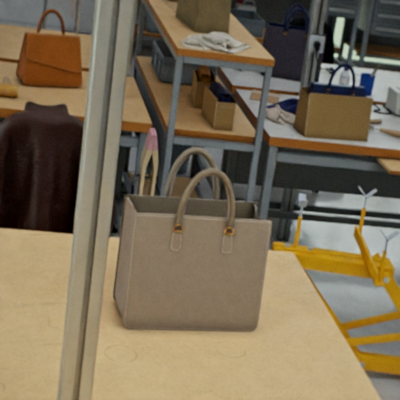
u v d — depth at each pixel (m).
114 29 1.713
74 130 3.777
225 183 2.305
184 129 4.517
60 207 3.871
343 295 5.156
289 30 5.702
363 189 5.638
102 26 1.690
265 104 4.512
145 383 2.153
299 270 2.847
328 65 6.314
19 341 2.236
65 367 1.867
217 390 2.173
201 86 4.856
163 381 2.172
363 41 9.423
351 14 9.325
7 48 5.402
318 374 2.309
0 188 3.737
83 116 4.459
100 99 1.727
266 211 4.751
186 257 2.350
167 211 2.437
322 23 5.356
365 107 4.757
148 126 4.521
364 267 4.209
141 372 2.192
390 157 4.762
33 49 4.750
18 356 2.176
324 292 5.153
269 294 2.666
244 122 4.782
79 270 1.814
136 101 4.828
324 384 2.271
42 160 3.729
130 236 2.373
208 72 4.906
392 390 4.328
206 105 4.715
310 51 5.361
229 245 2.367
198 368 2.247
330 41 6.825
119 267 2.436
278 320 2.532
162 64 5.221
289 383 2.249
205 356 2.302
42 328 2.305
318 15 5.340
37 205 3.745
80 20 9.739
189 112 4.794
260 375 2.262
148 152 4.267
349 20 10.006
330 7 9.260
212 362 2.282
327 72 6.117
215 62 4.416
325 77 5.978
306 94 4.699
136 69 5.673
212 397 2.143
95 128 1.741
